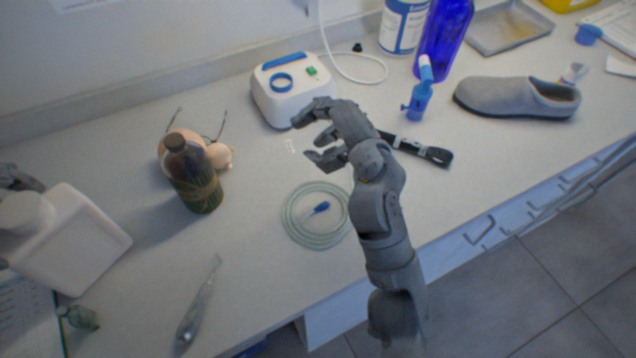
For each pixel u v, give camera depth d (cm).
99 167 69.2
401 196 67.0
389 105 80.6
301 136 74.8
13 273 56.4
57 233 46.0
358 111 46.3
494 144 74.8
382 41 88.7
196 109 78.5
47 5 58.5
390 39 86.3
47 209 44.1
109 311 54.2
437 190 68.0
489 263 153.9
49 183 66.9
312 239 61.7
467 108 79.1
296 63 75.3
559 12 102.8
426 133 76.1
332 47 92.1
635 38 94.6
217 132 74.9
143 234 61.5
